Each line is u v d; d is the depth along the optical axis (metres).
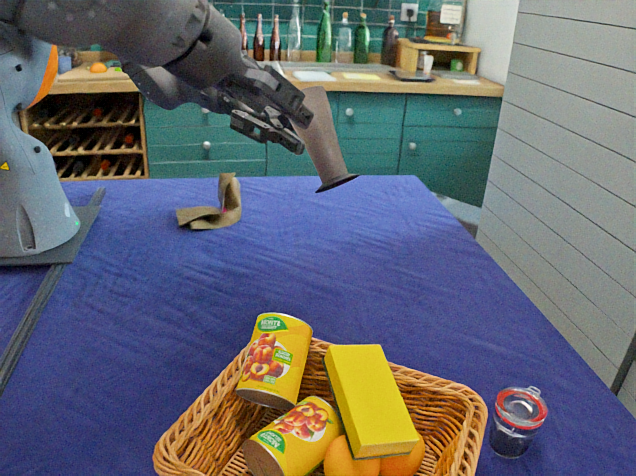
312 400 0.602
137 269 1.017
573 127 0.946
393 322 0.901
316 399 0.602
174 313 0.890
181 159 2.063
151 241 1.128
